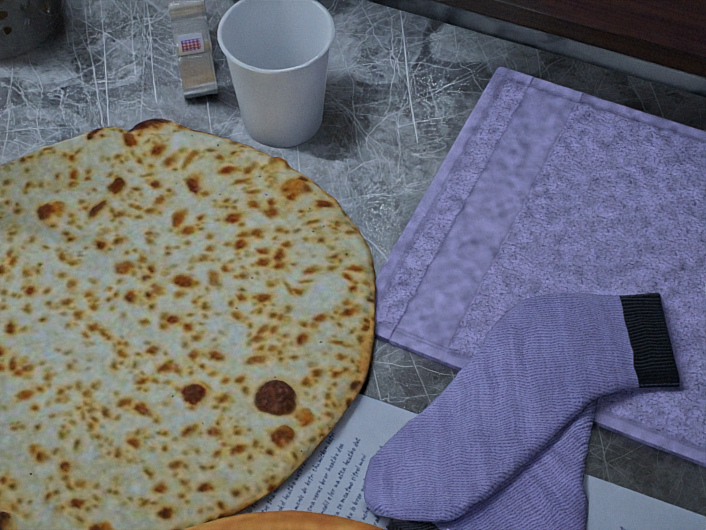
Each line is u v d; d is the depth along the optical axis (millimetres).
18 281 1025
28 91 1142
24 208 1062
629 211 1058
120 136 1099
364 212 1067
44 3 1151
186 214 1054
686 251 1037
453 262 1034
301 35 1096
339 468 944
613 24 1093
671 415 959
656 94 1131
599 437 955
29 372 980
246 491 923
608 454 947
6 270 1030
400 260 1036
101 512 917
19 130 1118
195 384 969
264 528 902
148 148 1091
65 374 977
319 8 1065
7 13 1149
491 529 908
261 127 1088
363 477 940
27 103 1134
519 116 1114
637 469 941
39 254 1038
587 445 944
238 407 958
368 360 980
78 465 938
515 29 1166
